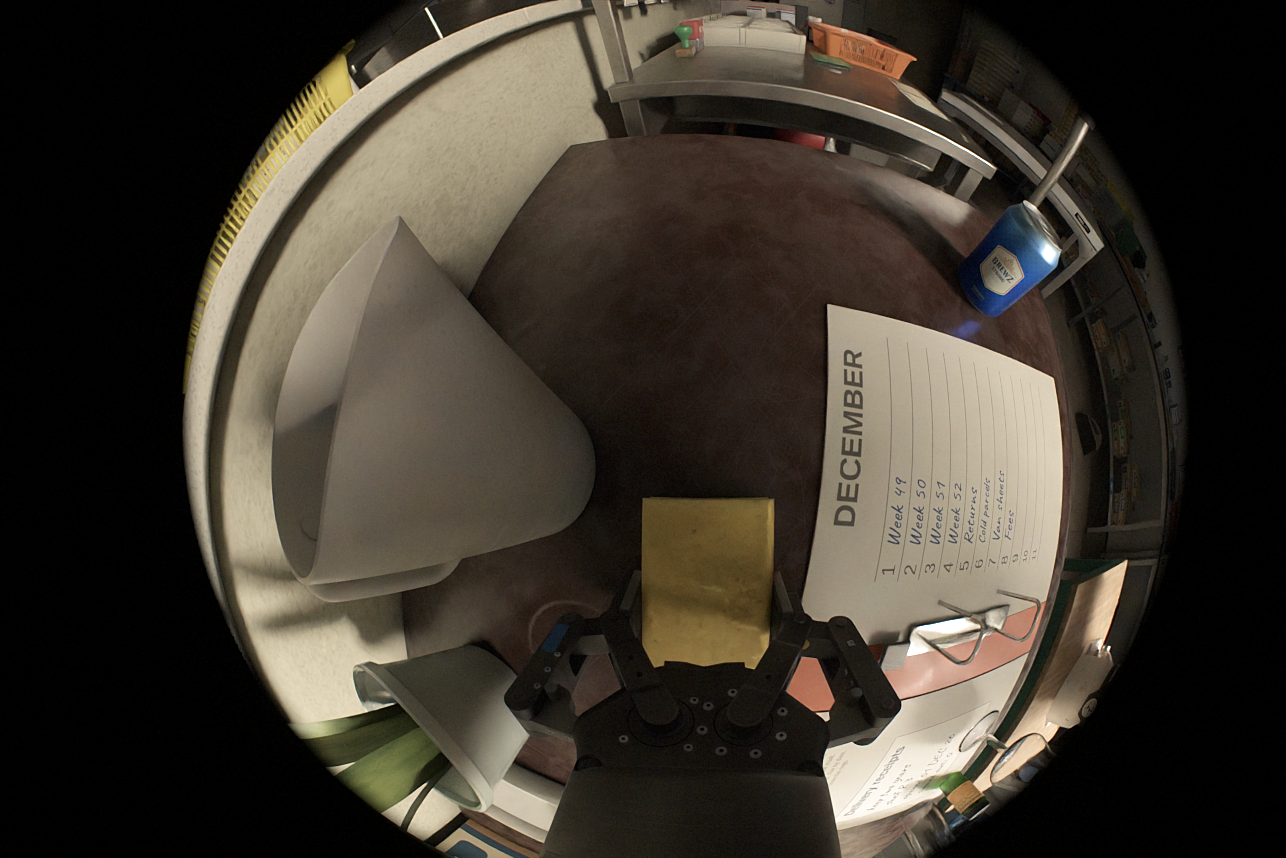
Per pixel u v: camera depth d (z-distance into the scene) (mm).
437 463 67
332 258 96
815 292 218
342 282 58
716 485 191
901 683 134
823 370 202
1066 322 883
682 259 236
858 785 100
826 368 202
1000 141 369
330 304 60
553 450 139
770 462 191
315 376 67
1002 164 1045
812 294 218
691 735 59
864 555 167
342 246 101
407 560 62
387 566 55
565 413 171
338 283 57
